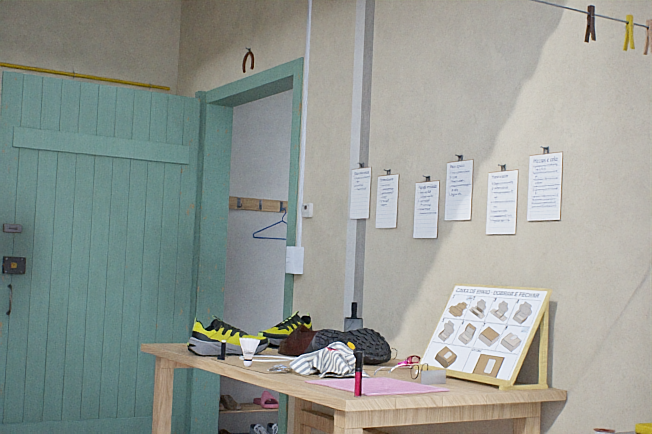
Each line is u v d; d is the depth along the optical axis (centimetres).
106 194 472.7
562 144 271.9
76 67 518.1
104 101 473.2
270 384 259.0
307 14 411.3
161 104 489.2
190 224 496.2
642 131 246.7
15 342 447.7
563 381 265.6
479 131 305.1
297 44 420.0
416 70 338.3
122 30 532.4
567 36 273.0
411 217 335.1
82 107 467.3
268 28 447.0
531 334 260.5
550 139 276.4
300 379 261.7
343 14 386.2
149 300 483.3
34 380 451.9
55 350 457.5
